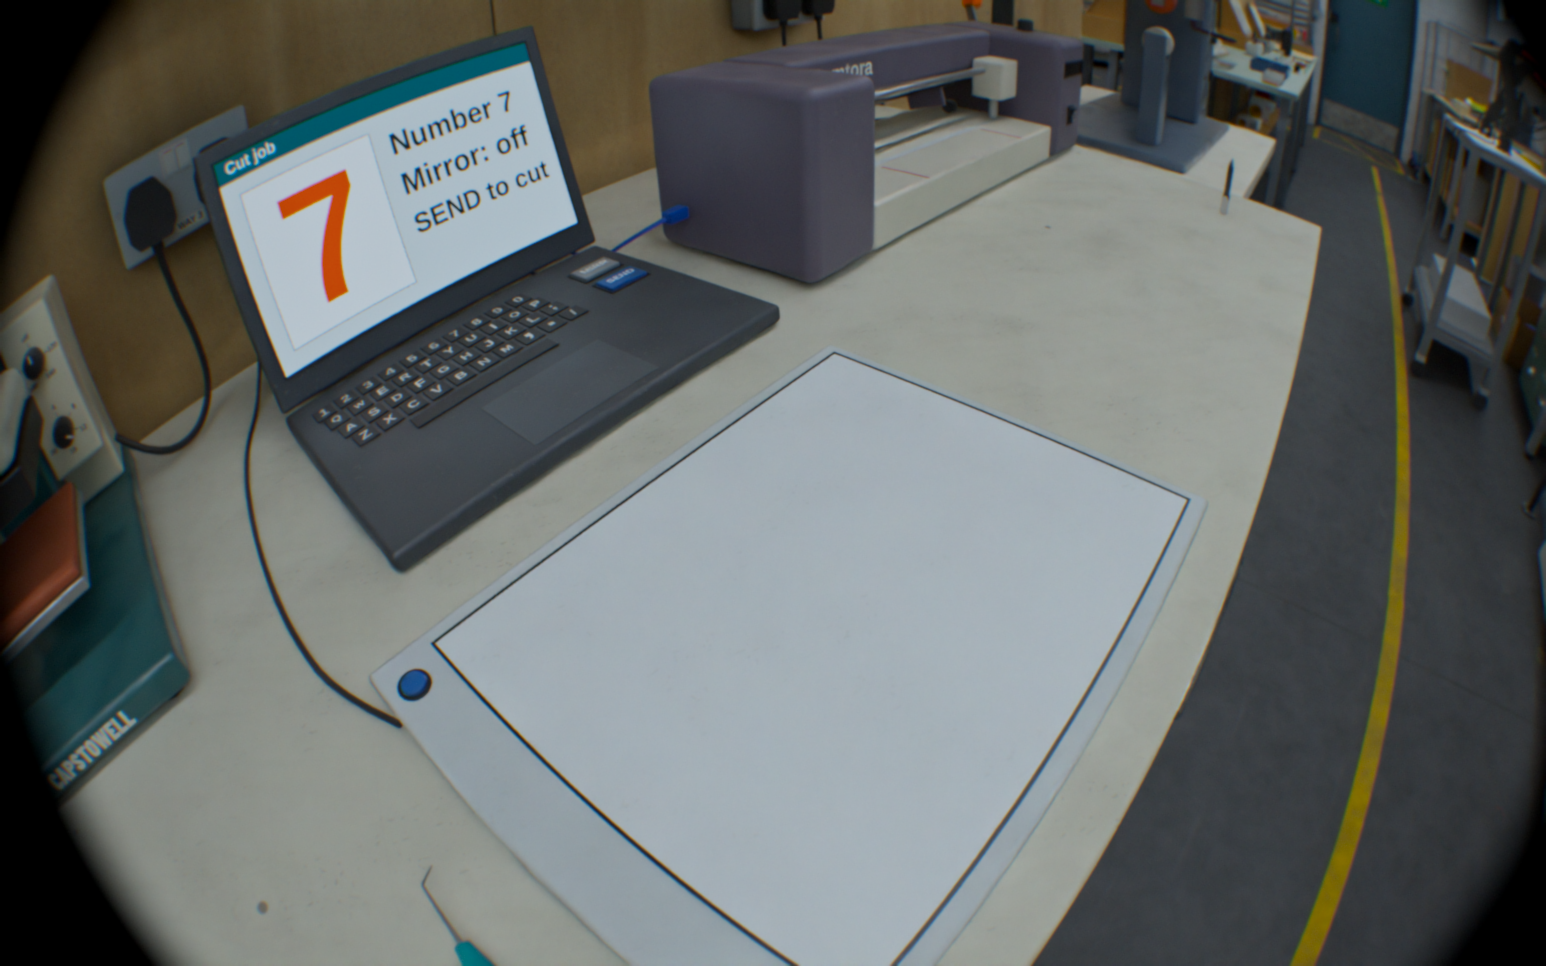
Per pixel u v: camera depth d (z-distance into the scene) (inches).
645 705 11.84
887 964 8.31
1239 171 49.08
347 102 17.68
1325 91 214.19
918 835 9.91
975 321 22.03
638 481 16.31
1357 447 69.08
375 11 20.71
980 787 10.47
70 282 14.70
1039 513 15.12
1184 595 13.56
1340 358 84.08
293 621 13.33
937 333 21.49
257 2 16.61
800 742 11.28
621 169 33.84
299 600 13.81
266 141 16.03
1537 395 66.40
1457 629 47.69
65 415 12.26
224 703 11.40
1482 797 34.17
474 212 21.97
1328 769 40.72
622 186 33.10
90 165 13.82
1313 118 219.70
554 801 10.38
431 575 14.55
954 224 28.06
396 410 18.19
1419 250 91.68
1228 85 159.24
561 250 24.79
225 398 20.72
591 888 9.24
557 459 17.04
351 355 19.75
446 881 9.33
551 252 24.51
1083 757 11.05
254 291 16.86
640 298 22.29
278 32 17.96
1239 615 53.14
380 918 8.58
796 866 9.59
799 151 20.76
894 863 9.57
